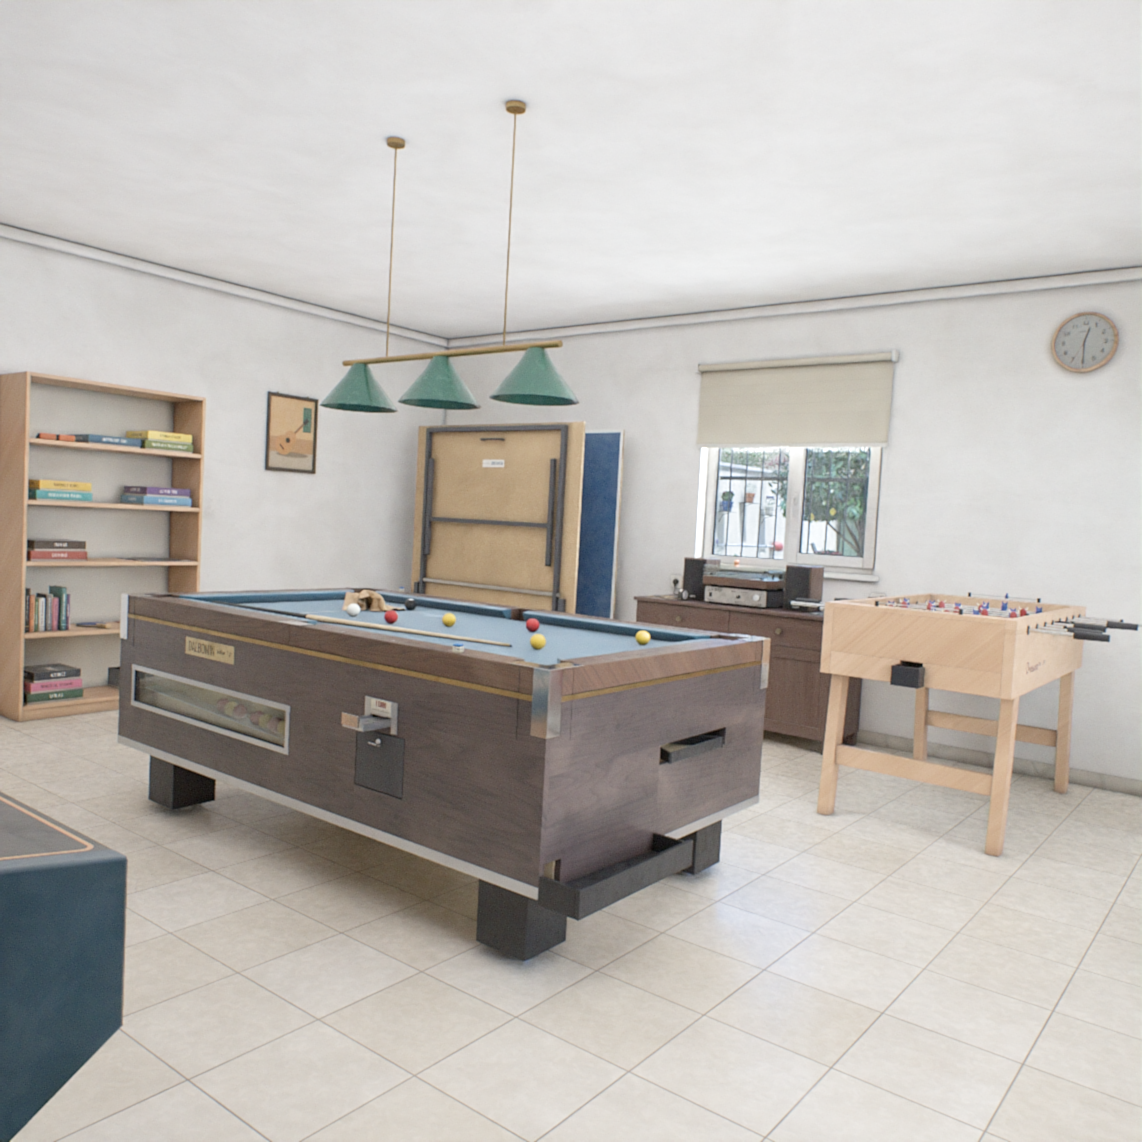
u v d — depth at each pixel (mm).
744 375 5994
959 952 2789
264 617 3135
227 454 6156
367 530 7117
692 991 2467
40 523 5271
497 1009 2324
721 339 6107
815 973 2606
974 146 3346
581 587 6607
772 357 5889
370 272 5581
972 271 4887
